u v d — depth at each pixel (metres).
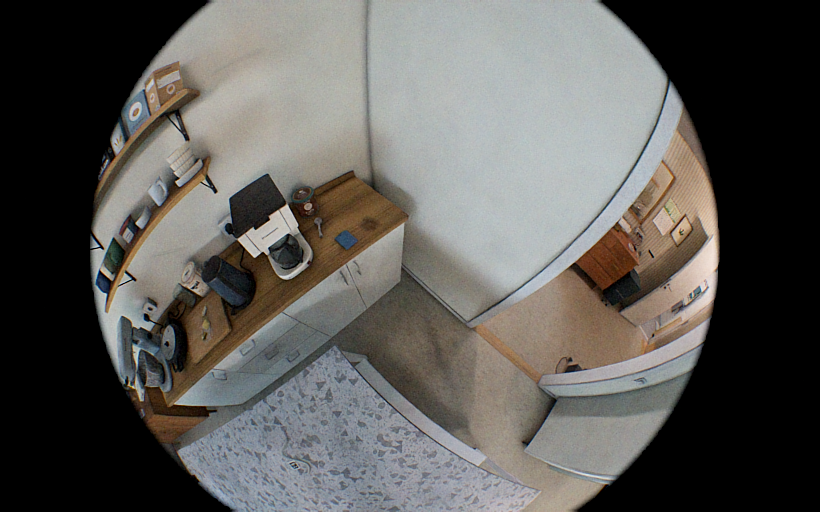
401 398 0.930
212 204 0.517
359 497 0.214
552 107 0.301
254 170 0.611
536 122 0.368
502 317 1.490
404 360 1.272
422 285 1.637
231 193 0.575
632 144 0.163
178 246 0.425
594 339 1.250
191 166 0.287
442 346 1.346
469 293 1.165
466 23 0.257
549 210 0.498
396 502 0.210
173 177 0.289
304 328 0.866
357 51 0.525
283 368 0.958
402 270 1.736
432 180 0.846
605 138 0.228
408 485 0.274
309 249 0.713
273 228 0.480
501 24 0.202
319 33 0.351
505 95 0.379
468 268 1.028
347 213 0.894
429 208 0.986
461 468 0.317
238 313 0.550
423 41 0.389
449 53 0.381
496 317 1.492
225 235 0.648
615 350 1.088
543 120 0.348
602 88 0.147
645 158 0.141
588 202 0.368
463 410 1.027
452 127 0.592
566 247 0.505
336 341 1.319
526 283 0.734
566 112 0.279
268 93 0.431
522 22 0.159
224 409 0.691
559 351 1.246
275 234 0.498
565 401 0.785
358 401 0.486
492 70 0.345
